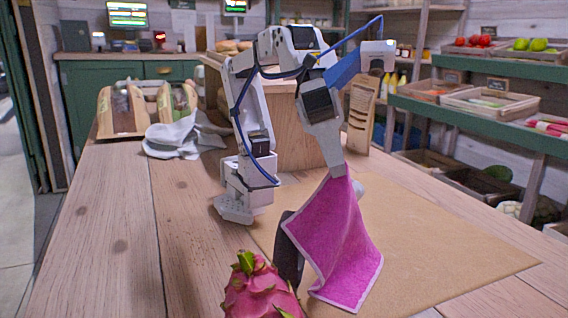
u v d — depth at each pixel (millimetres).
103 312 390
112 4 2783
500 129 1796
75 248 497
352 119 898
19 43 2231
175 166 791
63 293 416
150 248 501
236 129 527
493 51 2161
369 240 481
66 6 2823
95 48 2965
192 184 704
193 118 1013
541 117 1830
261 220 578
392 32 3538
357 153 896
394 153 2651
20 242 1922
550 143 1588
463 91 2178
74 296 411
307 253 372
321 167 807
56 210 2250
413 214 612
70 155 2615
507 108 1833
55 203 2334
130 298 410
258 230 550
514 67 2052
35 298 408
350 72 396
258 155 528
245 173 524
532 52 1953
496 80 2075
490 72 2203
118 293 417
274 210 611
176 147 899
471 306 413
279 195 665
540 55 1920
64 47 2539
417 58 2683
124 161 811
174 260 477
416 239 539
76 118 2555
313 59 369
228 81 524
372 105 840
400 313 398
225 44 1106
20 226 2069
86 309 393
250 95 554
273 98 709
